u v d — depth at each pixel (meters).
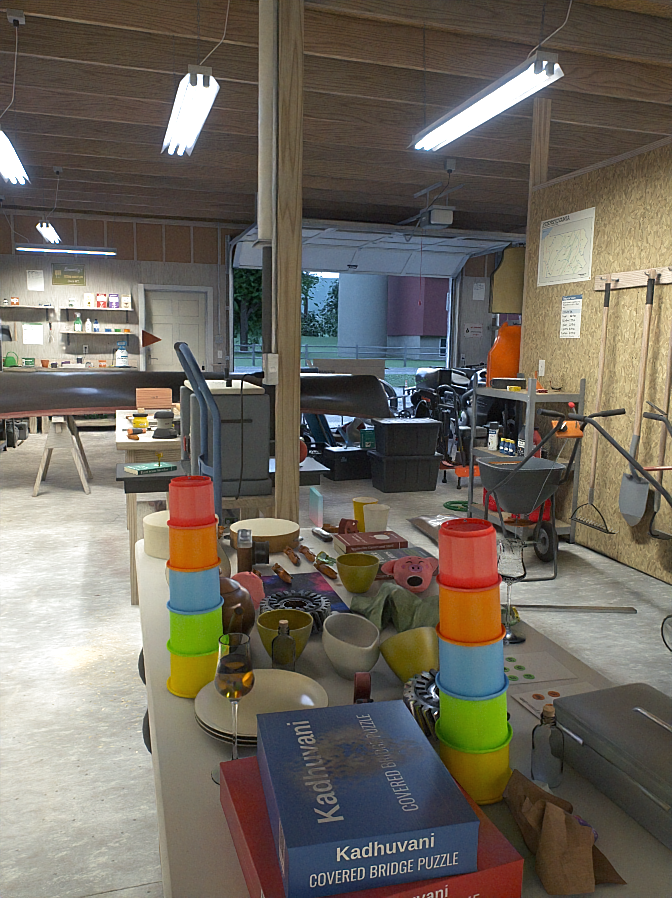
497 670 0.858
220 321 10.703
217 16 4.104
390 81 5.064
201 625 1.107
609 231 4.295
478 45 4.585
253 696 1.087
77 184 8.435
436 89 5.171
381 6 3.767
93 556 4.252
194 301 10.717
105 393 5.869
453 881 0.683
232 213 10.184
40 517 5.154
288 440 2.689
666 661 2.957
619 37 4.199
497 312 5.243
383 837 0.661
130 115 5.714
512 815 0.798
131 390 5.925
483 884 0.697
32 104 5.500
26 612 3.368
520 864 0.710
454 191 8.543
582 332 4.569
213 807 0.855
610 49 4.193
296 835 0.658
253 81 4.792
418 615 1.384
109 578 3.866
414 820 0.681
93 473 6.872
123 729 2.372
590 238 4.465
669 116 5.771
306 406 6.443
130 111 5.709
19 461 7.468
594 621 3.375
